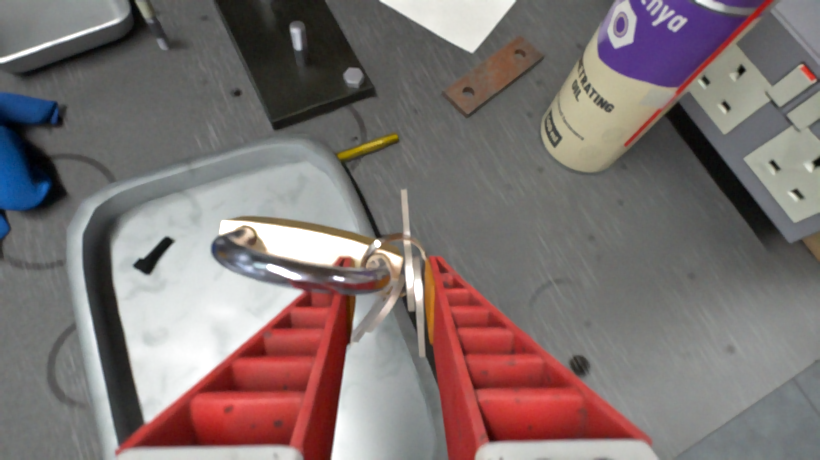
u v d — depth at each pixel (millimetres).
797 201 308
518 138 369
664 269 342
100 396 251
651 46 248
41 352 281
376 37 389
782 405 1235
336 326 110
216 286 301
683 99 353
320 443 85
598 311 325
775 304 341
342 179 310
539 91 387
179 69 359
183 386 278
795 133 292
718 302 337
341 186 308
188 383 279
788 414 1228
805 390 1255
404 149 355
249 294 301
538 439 84
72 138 330
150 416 271
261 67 353
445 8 407
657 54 250
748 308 338
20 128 329
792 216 314
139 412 271
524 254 335
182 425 78
